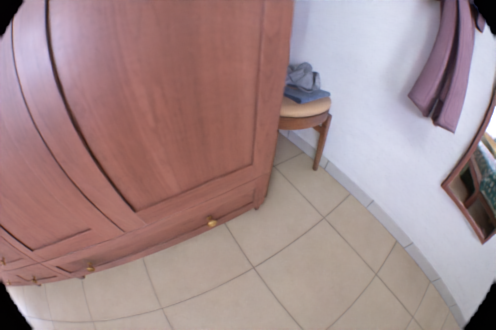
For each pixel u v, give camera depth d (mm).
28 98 75
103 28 114
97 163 221
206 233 653
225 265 558
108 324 260
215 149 368
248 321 397
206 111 296
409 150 473
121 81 178
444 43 140
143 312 361
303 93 546
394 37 343
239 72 279
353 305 400
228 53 244
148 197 340
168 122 267
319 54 682
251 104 342
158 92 224
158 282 470
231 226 685
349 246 602
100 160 223
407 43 311
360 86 581
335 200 790
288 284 504
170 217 416
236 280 516
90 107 167
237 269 549
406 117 446
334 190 837
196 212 467
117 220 311
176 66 214
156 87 217
